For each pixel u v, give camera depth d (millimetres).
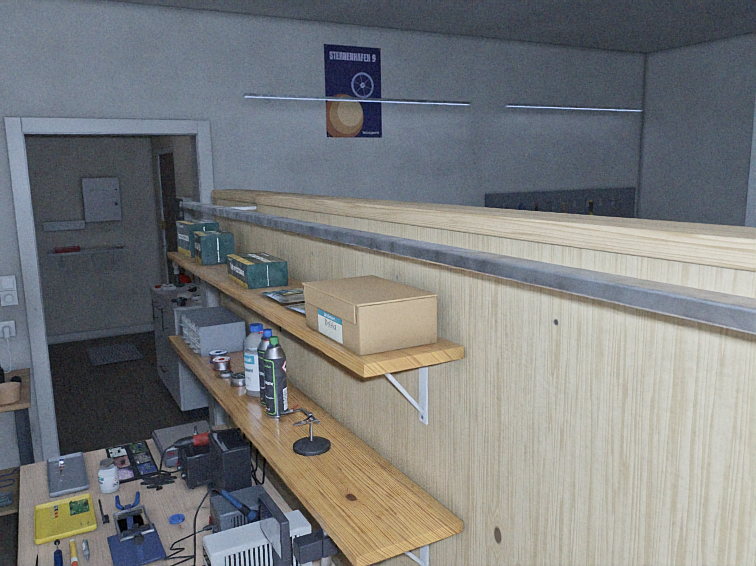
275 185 4114
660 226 712
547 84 5065
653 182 5598
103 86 3557
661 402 690
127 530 1584
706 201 5176
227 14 3820
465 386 1014
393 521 1057
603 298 566
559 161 5241
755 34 4704
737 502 623
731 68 4887
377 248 933
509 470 935
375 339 970
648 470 714
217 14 3792
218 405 4127
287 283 1551
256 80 3959
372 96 4350
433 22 4190
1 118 3349
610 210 5581
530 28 4432
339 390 1461
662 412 690
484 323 954
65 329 6900
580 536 819
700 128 5159
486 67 4764
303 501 1151
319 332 1096
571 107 5035
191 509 1829
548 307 829
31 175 6539
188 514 1803
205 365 1919
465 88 4702
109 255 7005
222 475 1782
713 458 641
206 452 1945
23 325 3537
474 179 4858
